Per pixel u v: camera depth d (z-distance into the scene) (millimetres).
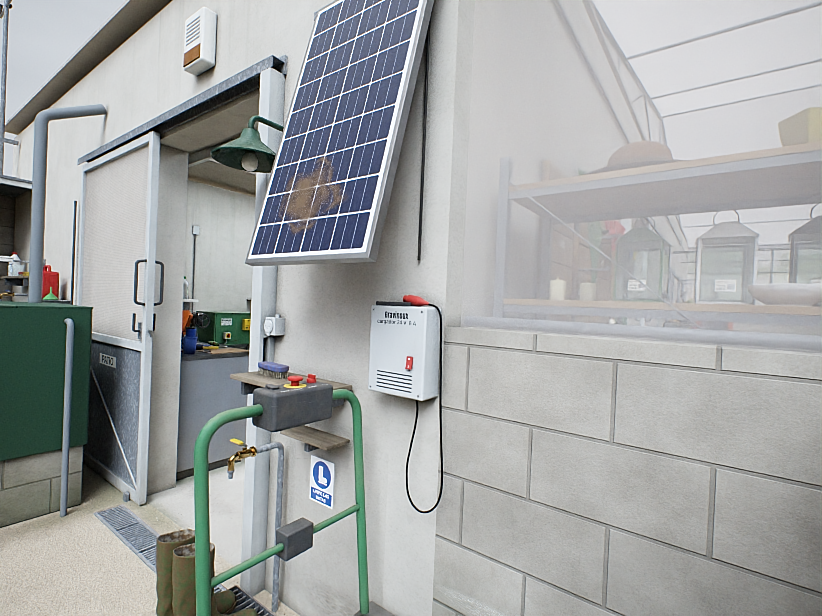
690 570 904
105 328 2874
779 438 822
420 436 1334
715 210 969
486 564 1189
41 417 2282
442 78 1311
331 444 1432
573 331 1156
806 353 845
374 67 1246
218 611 1537
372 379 1341
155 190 2454
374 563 1439
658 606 938
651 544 948
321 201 1212
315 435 1520
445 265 1291
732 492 864
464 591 1230
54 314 2309
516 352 1148
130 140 2748
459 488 1246
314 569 1621
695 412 904
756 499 841
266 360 1786
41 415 2282
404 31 1210
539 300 1214
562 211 1180
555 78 1200
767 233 914
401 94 1139
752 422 847
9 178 3951
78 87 3456
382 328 1320
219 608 1543
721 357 879
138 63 2729
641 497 962
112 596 1727
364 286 1492
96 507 2434
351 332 1526
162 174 2596
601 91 1125
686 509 910
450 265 1303
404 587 1361
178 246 2689
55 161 3810
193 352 2955
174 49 2423
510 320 1266
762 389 838
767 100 917
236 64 2024
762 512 835
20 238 4542
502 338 1174
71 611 1637
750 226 931
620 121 1095
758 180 924
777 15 910
